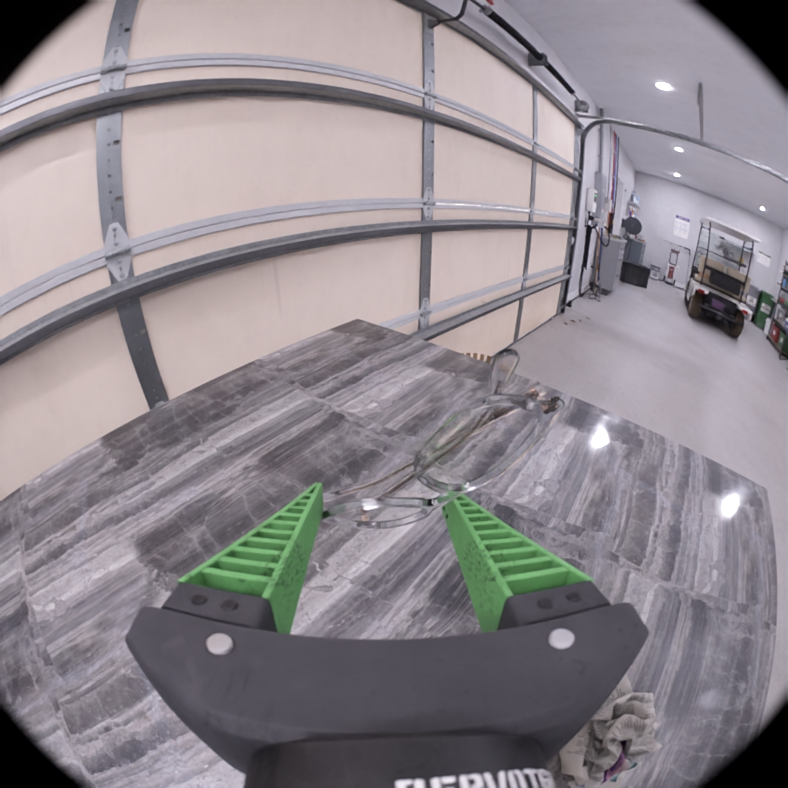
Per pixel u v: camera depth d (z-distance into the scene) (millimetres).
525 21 1230
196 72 499
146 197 612
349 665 50
